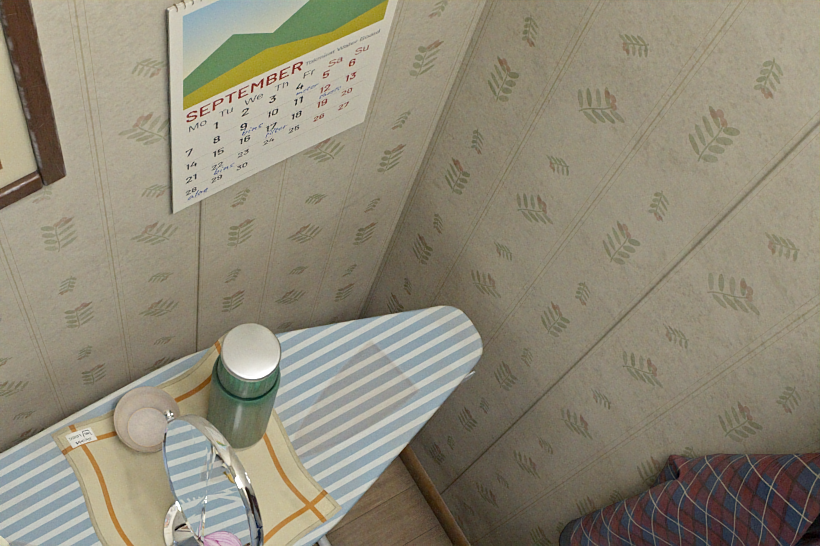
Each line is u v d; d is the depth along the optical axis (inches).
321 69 47.90
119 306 62.69
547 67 48.73
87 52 38.45
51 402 71.48
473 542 94.35
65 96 40.37
